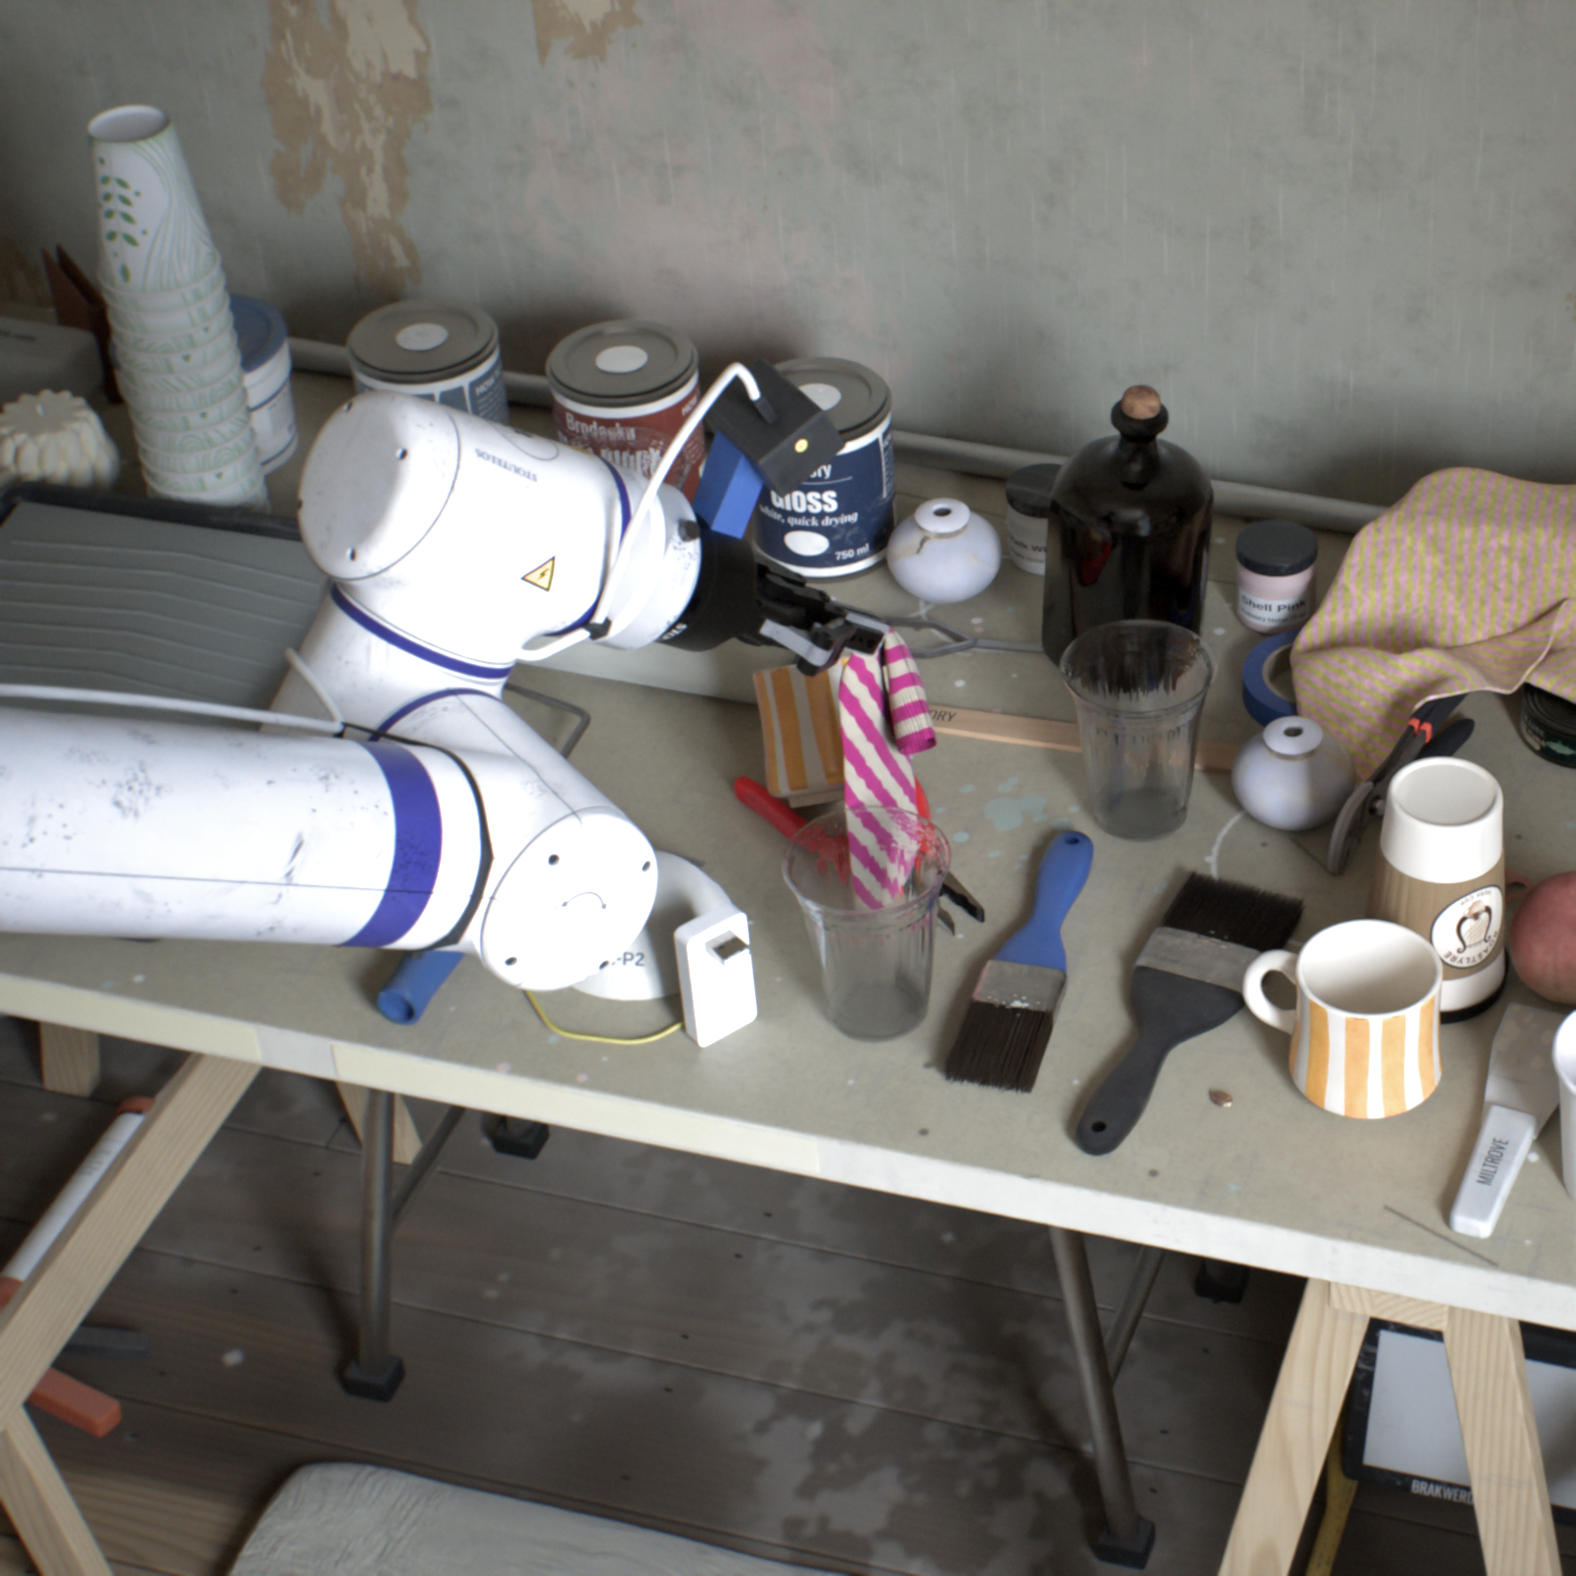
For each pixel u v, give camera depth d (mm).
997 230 2463
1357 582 2303
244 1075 2809
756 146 2473
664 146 2494
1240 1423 2840
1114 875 2171
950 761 2261
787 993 2082
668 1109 2005
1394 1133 1993
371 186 2585
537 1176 3056
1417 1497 2781
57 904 1474
